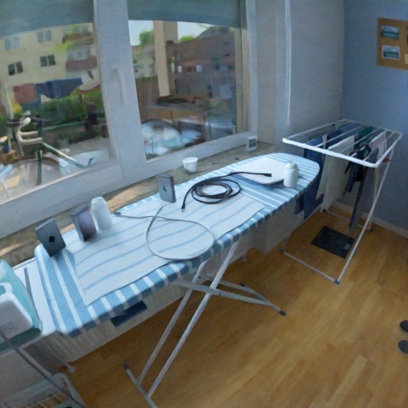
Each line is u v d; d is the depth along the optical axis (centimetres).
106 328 105.7
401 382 79.6
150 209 76.2
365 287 140.1
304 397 88.7
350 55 159.8
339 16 141.0
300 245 185.2
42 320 42.6
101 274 52.4
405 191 167.3
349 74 168.6
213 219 69.3
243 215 70.0
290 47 116.3
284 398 90.1
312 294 142.9
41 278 51.2
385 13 118.2
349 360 100.1
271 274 162.1
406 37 115.4
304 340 116.1
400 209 175.8
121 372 106.6
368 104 167.2
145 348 119.6
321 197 159.7
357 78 164.7
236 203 76.1
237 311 138.5
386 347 100.2
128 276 51.7
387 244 172.9
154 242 61.8
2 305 32.1
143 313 120.0
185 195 81.1
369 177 114.1
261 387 96.9
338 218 212.2
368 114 170.8
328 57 147.7
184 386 100.4
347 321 121.2
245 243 159.3
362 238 183.8
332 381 92.5
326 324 122.3
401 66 130.4
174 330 129.6
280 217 177.1
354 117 182.0
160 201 80.2
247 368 106.6
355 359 99.7
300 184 85.1
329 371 97.6
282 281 155.6
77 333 40.2
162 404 92.2
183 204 75.5
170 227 67.1
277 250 182.8
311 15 118.3
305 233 197.7
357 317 122.0
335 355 104.6
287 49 115.3
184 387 99.9
